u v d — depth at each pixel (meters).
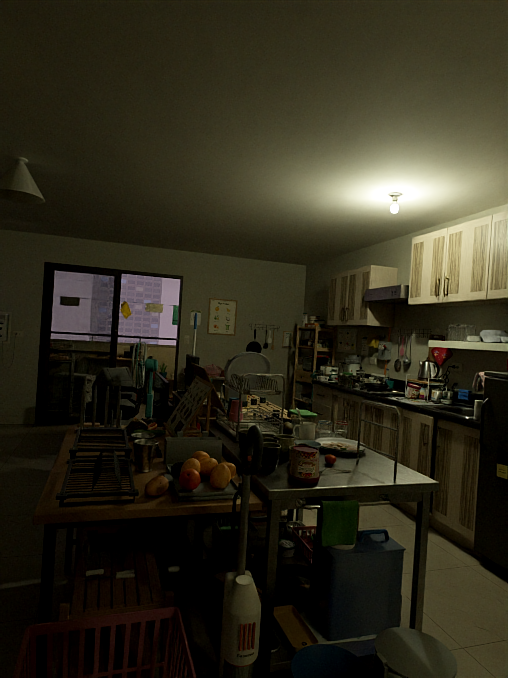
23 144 2.910
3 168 3.396
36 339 5.831
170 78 2.038
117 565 1.723
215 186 3.490
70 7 1.626
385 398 3.816
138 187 3.638
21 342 5.779
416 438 3.396
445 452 3.137
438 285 3.668
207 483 1.618
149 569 1.709
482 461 2.783
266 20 1.626
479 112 2.162
